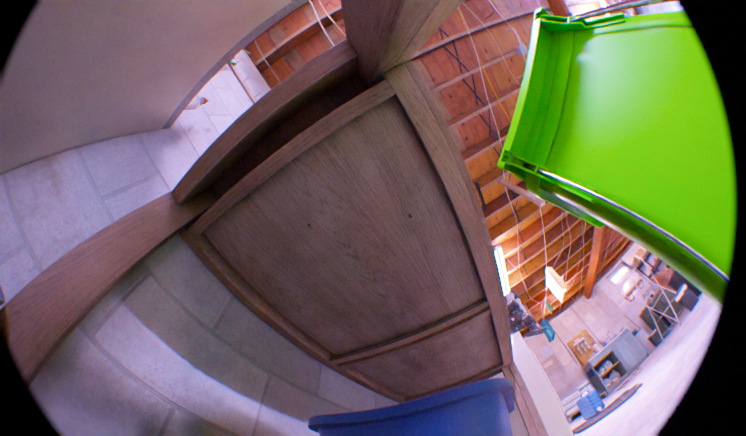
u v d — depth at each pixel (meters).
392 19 0.114
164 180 0.453
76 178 0.197
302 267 0.473
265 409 0.347
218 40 0.352
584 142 0.210
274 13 0.386
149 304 0.277
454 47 1.680
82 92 0.140
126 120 0.312
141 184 0.373
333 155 0.378
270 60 1.804
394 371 0.683
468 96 2.030
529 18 1.538
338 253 0.456
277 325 0.538
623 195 0.139
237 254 0.464
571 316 3.034
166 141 0.500
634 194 0.122
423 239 0.443
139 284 0.278
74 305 0.105
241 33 0.385
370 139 0.367
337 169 0.387
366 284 0.490
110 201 0.275
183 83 0.397
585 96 0.199
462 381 0.767
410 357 0.637
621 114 0.136
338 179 0.394
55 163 0.145
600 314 2.460
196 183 0.377
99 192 0.251
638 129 0.111
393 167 0.385
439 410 0.188
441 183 0.392
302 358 0.577
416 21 0.129
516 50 1.576
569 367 2.211
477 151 2.066
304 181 0.396
